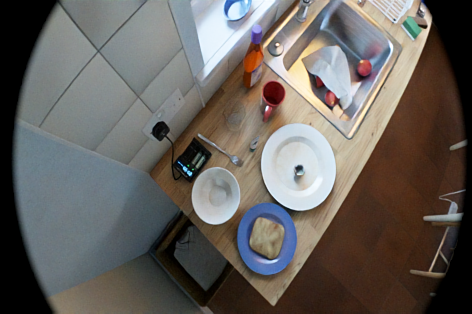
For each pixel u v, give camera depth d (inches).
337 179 28.32
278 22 32.65
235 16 24.64
